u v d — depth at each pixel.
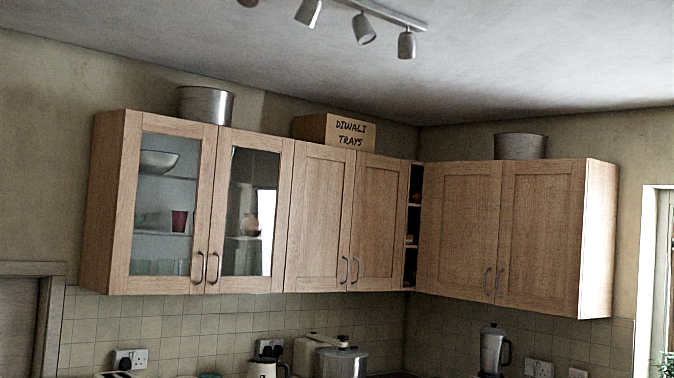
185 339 3.012
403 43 1.982
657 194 3.110
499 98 3.064
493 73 2.602
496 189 3.231
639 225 3.004
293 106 3.428
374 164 3.379
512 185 3.164
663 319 3.049
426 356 3.862
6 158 2.505
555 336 3.257
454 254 3.399
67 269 2.661
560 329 3.240
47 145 2.605
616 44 2.105
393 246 3.489
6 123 2.503
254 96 3.263
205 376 3.007
